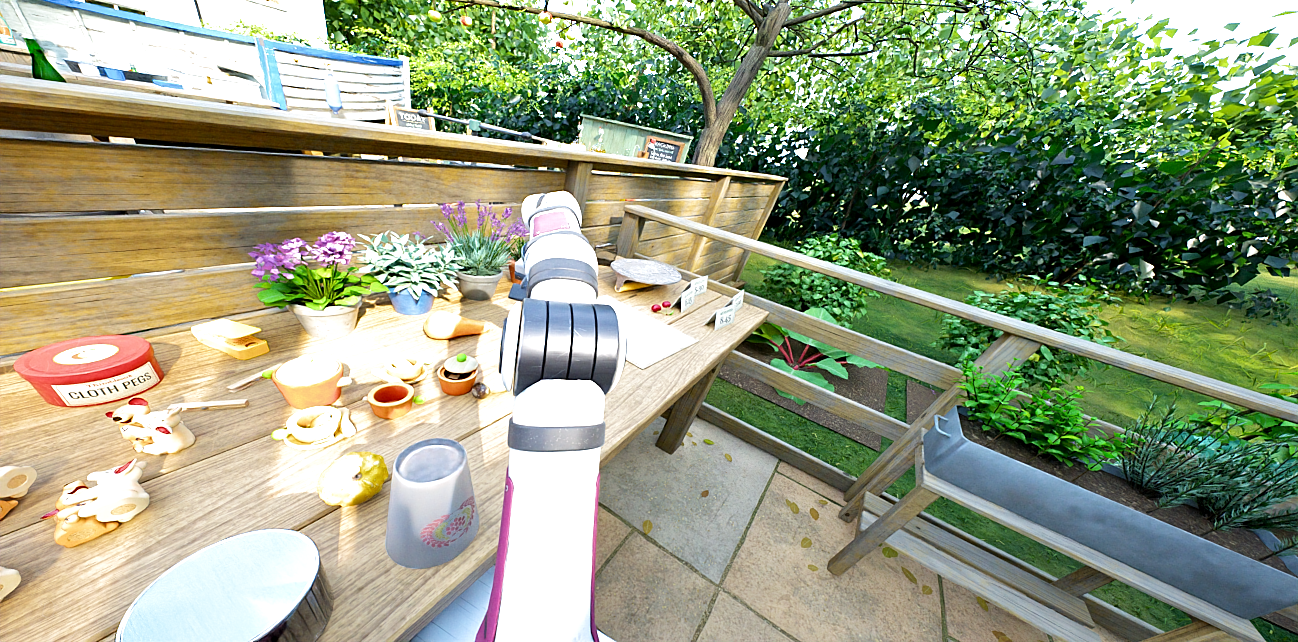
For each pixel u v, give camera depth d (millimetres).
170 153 603
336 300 668
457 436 552
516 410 212
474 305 911
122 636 250
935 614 1181
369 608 354
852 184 4993
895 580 1258
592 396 215
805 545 1304
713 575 1156
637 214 1516
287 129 647
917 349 3300
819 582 1201
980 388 1061
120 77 2851
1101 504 842
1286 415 852
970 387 1024
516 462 204
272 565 301
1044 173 4138
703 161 3933
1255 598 768
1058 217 3993
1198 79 10686
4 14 3173
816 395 1467
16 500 376
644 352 861
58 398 464
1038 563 1500
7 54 2584
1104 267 4188
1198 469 817
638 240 1638
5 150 495
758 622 1062
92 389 472
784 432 1926
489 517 454
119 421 414
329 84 3776
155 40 3788
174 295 692
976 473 950
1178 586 824
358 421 542
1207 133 9684
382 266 726
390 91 4604
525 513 195
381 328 754
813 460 1575
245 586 286
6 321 564
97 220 581
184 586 279
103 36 3561
